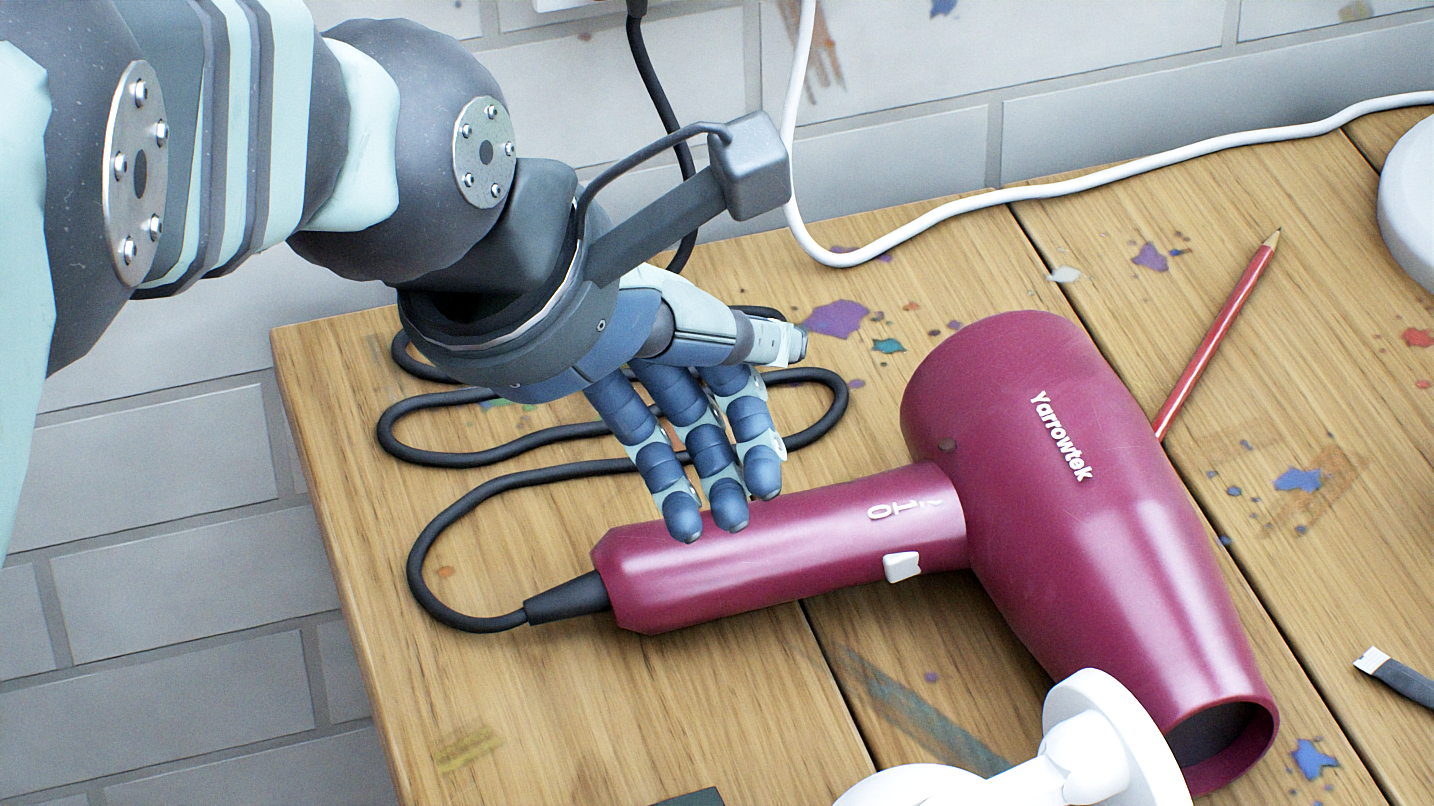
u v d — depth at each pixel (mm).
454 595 1130
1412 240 1263
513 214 800
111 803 1445
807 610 1122
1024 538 1056
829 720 1074
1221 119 1384
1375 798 1039
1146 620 1022
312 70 715
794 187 1336
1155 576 1031
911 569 1092
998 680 1088
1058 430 1069
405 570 1141
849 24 1290
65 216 483
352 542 1154
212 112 598
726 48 1279
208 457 1333
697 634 1110
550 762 1061
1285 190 1319
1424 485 1165
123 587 1365
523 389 863
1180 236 1294
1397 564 1130
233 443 1332
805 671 1094
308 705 1443
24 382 470
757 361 930
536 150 1283
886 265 1284
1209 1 1339
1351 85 1394
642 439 953
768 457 939
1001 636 1106
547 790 1051
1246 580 1132
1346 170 1329
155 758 1435
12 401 464
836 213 1352
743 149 785
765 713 1078
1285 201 1312
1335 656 1093
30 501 1319
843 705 1080
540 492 1174
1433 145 1310
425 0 1221
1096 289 1267
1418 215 1271
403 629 1116
